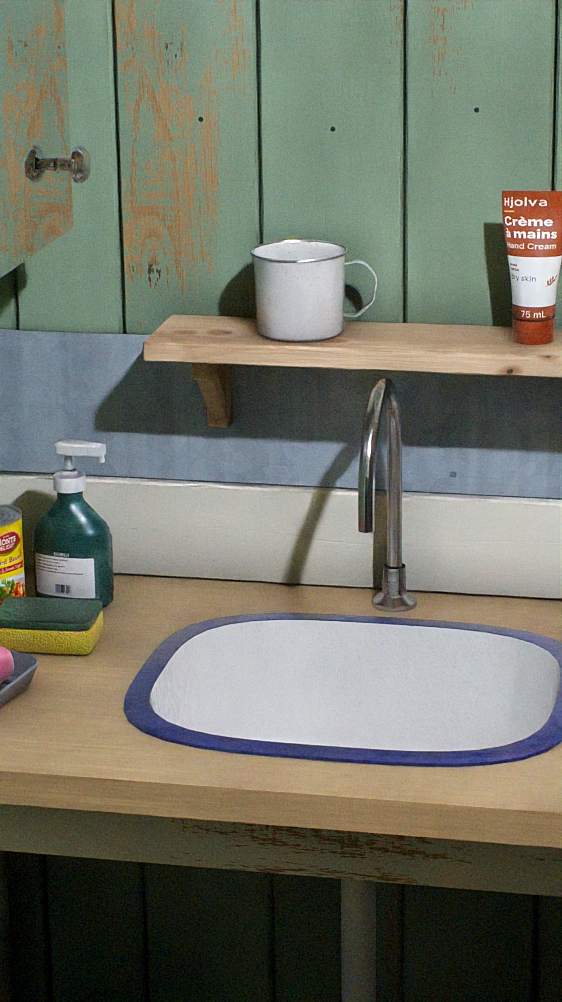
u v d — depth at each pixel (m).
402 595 2.300
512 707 2.224
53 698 2.100
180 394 2.344
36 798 1.957
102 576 2.296
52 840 2.001
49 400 2.374
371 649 2.259
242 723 2.274
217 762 1.966
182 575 2.389
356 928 2.177
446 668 2.246
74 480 2.275
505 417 2.283
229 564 2.375
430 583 2.337
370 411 2.122
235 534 2.364
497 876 1.927
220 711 2.261
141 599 2.335
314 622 2.263
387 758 1.958
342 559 2.349
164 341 2.219
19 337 2.360
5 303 2.356
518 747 1.975
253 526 2.357
